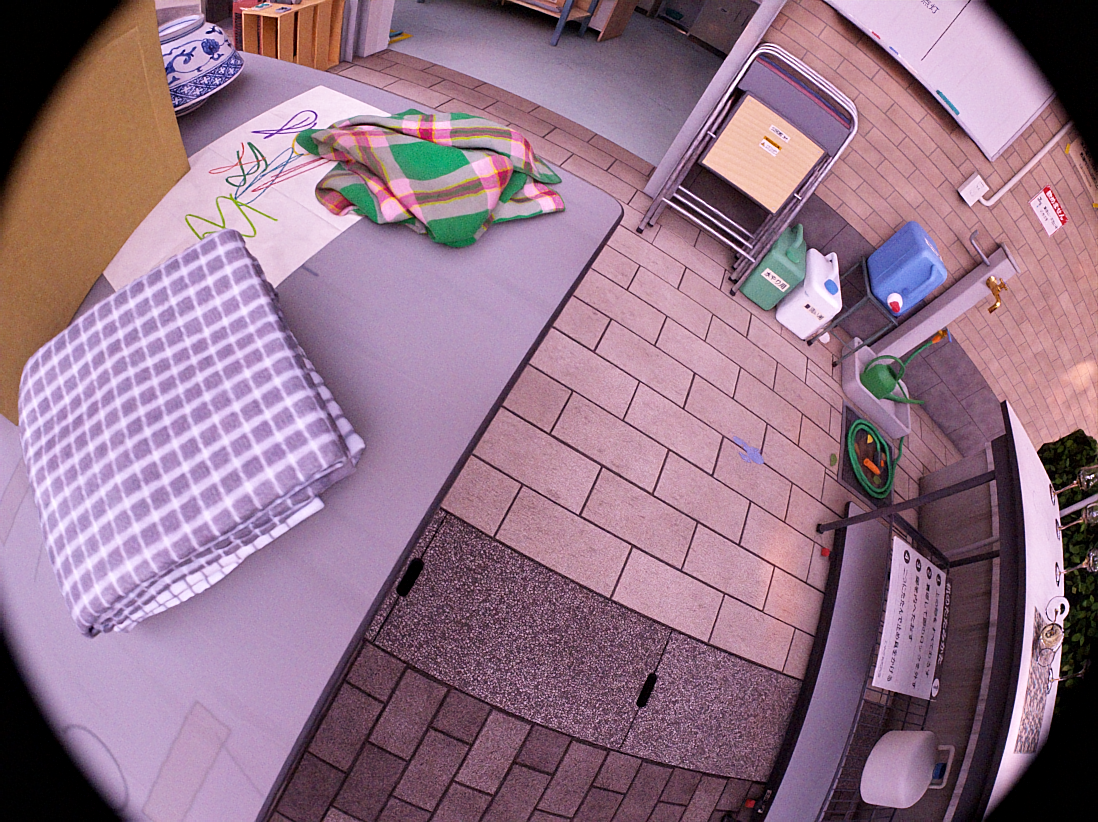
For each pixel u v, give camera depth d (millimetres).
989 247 1075
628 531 1060
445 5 2225
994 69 576
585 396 1180
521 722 798
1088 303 828
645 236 1550
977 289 1151
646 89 2279
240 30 1215
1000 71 563
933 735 583
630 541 1051
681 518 1120
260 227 261
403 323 267
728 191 1585
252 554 186
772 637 1052
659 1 3464
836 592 1089
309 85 347
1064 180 635
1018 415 1455
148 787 99
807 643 1075
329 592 193
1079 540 645
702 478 1190
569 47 2294
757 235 1547
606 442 1143
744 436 1303
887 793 535
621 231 1518
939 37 639
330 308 255
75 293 178
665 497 1130
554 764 771
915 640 837
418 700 759
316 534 203
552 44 2224
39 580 117
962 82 706
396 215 278
